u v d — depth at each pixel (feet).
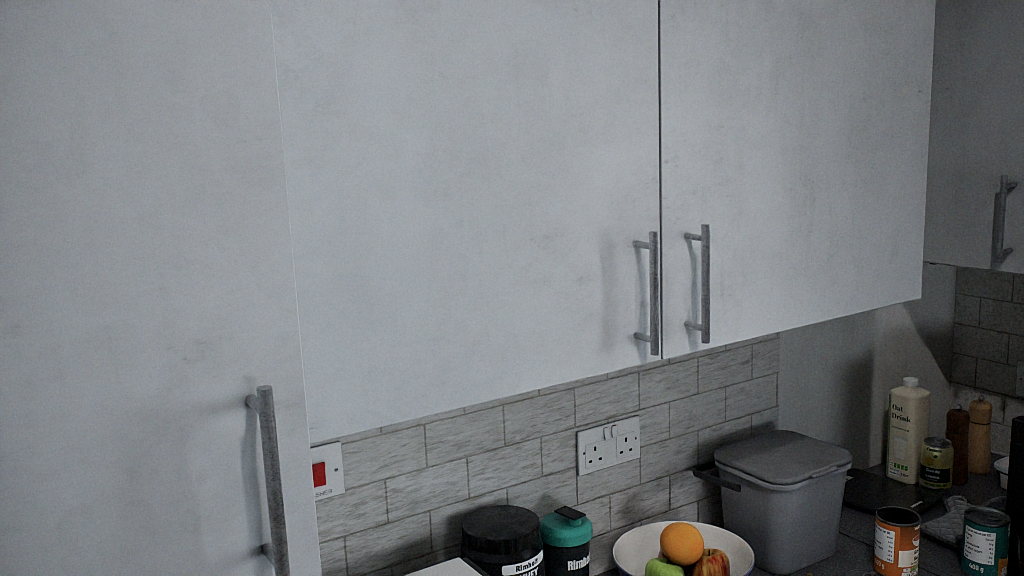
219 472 2.396
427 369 3.632
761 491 5.528
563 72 3.769
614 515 5.728
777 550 5.554
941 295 7.321
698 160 4.241
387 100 3.372
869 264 5.031
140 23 2.136
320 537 4.661
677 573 5.215
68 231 2.119
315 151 3.255
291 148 3.207
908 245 5.194
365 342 3.470
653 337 4.071
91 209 2.139
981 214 6.036
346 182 3.334
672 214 4.204
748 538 5.712
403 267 3.509
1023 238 5.826
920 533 6.014
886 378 7.092
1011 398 7.144
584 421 5.484
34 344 2.116
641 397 5.702
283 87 3.160
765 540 5.587
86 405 2.197
